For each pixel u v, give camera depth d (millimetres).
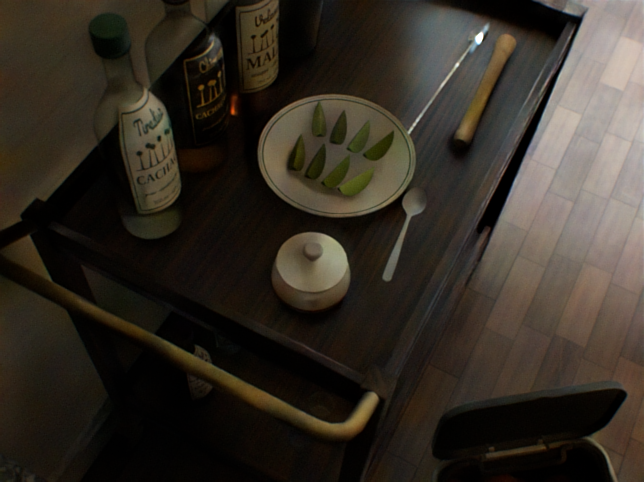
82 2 884
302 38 1054
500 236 1824
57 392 1255
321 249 813
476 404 1155
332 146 998
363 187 960
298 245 838
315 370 821
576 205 1885
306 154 989
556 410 1246
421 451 1538
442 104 1055
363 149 998
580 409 1261
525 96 1072
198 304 836
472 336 1680
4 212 922
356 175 975
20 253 989
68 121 960
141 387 1368
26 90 862
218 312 830
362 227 941
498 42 1093
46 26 846
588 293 1754
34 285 780
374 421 835
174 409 1350
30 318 1080
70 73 921
